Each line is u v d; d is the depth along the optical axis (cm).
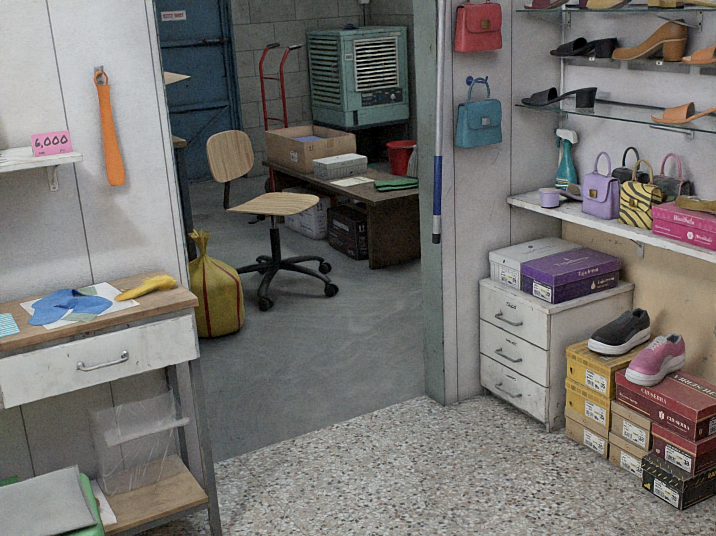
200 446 234.0
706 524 239.7
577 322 284.8
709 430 243.0
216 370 355.1
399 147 683.6
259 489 268.6
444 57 268.4
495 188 299.8
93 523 185.7
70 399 241.2
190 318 219.3
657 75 264.6
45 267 228.1
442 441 290.6
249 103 702.1
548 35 294.0
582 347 278.0
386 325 392.0
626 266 296.0
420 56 280.5
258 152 717.6
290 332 390.1
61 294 225.1
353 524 248.5
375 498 260.5
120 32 222.1
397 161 690.4
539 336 282.7
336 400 323.6
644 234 250.8
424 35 276.1
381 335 381.1
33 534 181.8
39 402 236.9
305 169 518.4
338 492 264.7
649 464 252.9
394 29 682.0
